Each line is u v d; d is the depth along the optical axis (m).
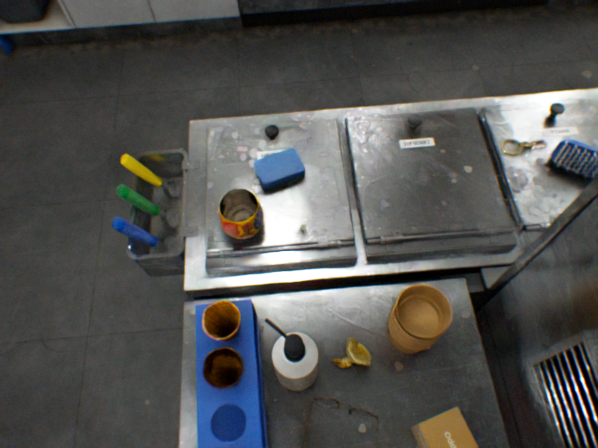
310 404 0.829
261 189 1.002
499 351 0.891
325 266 0.950
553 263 0.682
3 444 1.628
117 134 2.247
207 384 0.747
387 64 2.419
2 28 2.408
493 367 0.925
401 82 2.360
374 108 1.138
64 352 1.771
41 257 1.956
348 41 2.503
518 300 0.799
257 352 0.869
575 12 2.568
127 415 1.663
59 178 2.137
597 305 0.587
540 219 0.954
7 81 2.424
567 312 0.653
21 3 2.316
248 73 2.412
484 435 0.800
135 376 1.724
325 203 0.983
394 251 0.934
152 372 1.729
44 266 1.936
